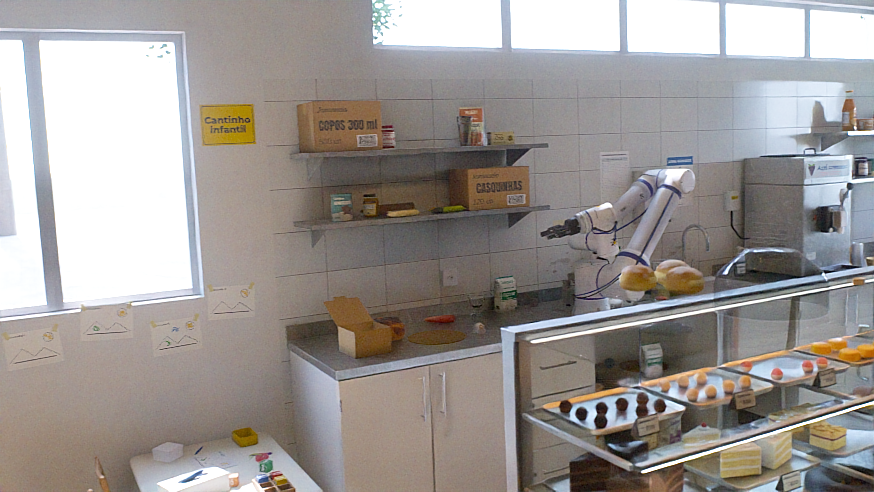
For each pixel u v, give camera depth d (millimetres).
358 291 3890
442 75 4005
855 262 5059
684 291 1775
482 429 3524
